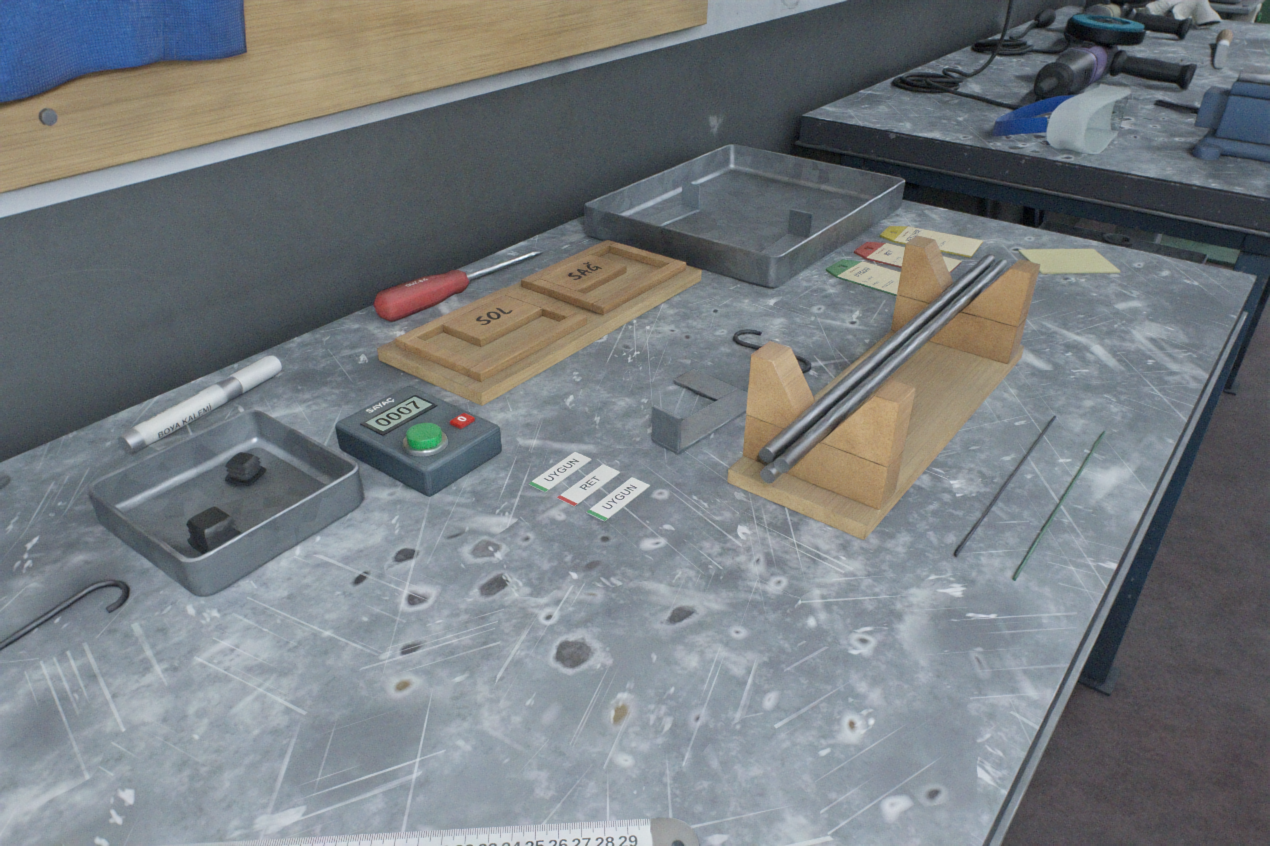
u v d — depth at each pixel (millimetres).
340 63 756
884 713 457
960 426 675
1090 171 1195
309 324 842
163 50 569
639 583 536
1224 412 2330
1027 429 678
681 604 522
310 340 793
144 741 441
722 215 1048
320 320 850
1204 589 1780
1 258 623
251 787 420
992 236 1007
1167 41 1931
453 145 908
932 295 750
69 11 518
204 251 737
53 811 410
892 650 493
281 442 635
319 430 673
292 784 422
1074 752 1461
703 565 550
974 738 445
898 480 603
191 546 555
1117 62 1582
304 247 810
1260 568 1832
